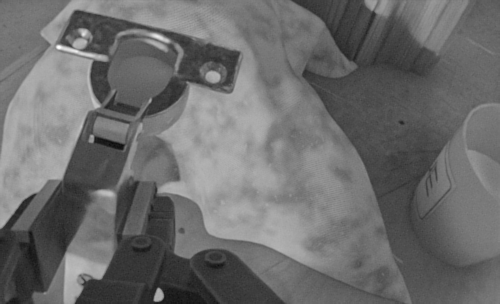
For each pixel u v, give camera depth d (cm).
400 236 29.8
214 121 26.2
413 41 37.2
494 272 29.2
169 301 10.3
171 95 14.3
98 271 14.2
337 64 37.4
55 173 24.2
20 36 143.5
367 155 33.4
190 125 27.0
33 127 24.3
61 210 13.7
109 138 12.8
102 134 12.7
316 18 34.0
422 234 29.3
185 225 27.9
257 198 25.1
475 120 27.6
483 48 44.9
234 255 10.6
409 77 39.5
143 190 13.9
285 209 25.2
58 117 23.8
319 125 26.6
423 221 28.8
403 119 36.3
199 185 27.7
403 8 34.3
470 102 39.2
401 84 38.8
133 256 10.3
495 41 189.6
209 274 9.8
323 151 26.4
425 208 28.5
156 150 27.0
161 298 10.3
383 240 26.6
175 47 14.9
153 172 27.6
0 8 150.6
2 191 24.7
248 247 27.7
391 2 33.2
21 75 32.7
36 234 11.5
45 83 24.2
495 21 200.7
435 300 27.4
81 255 13.9
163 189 28.6
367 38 36.7
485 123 28.2
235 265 10.2
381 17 34.6
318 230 25.5
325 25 35.6
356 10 34.5
